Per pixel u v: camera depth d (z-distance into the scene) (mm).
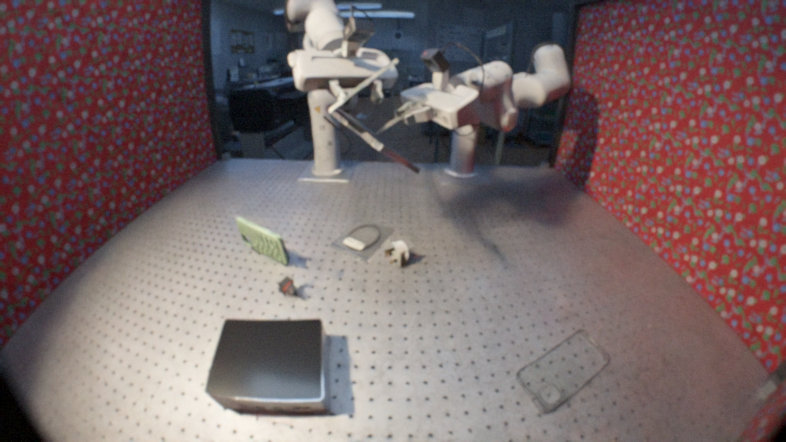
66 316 177
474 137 868
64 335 145
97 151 384
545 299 416
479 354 321
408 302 421
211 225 564
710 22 298
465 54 3633
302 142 3258
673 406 153
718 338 212
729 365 151
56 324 148
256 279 432
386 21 7821
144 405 144
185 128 759
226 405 190
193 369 230
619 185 668
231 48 4862
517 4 3325
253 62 5916
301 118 3239
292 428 204
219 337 256
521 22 3430
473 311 401
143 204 555
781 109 162
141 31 479
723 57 287
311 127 3287
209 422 169
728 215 292
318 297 414
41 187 211
